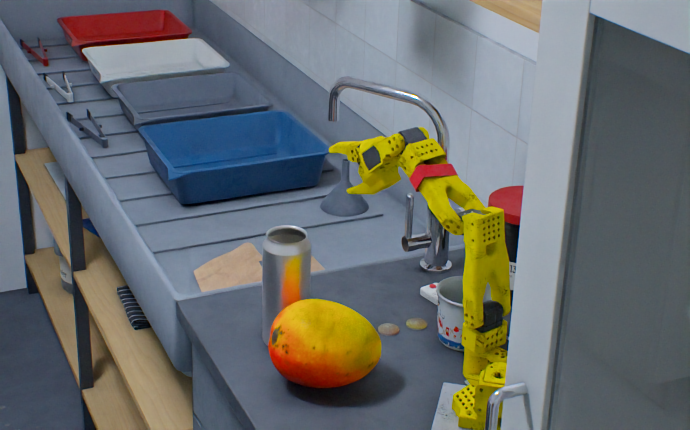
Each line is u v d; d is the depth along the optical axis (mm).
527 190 1070
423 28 2162
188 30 3255
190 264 2095
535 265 1076
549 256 1052
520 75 1877
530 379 1115
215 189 2321
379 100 2386
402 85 2277
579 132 991
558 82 1000
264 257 1550
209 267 2051
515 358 1136
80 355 2862
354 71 2481
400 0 2233
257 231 2228
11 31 3326
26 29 3341
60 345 3353
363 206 2320
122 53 3106
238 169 2318
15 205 3547
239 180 2334
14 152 3441
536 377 1104
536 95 1034
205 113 2637
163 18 3445
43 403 3085
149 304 1891
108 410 2822
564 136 1003
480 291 1399
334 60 2573
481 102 2003
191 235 2205
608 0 921
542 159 1040
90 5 3389
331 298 1741
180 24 3314
